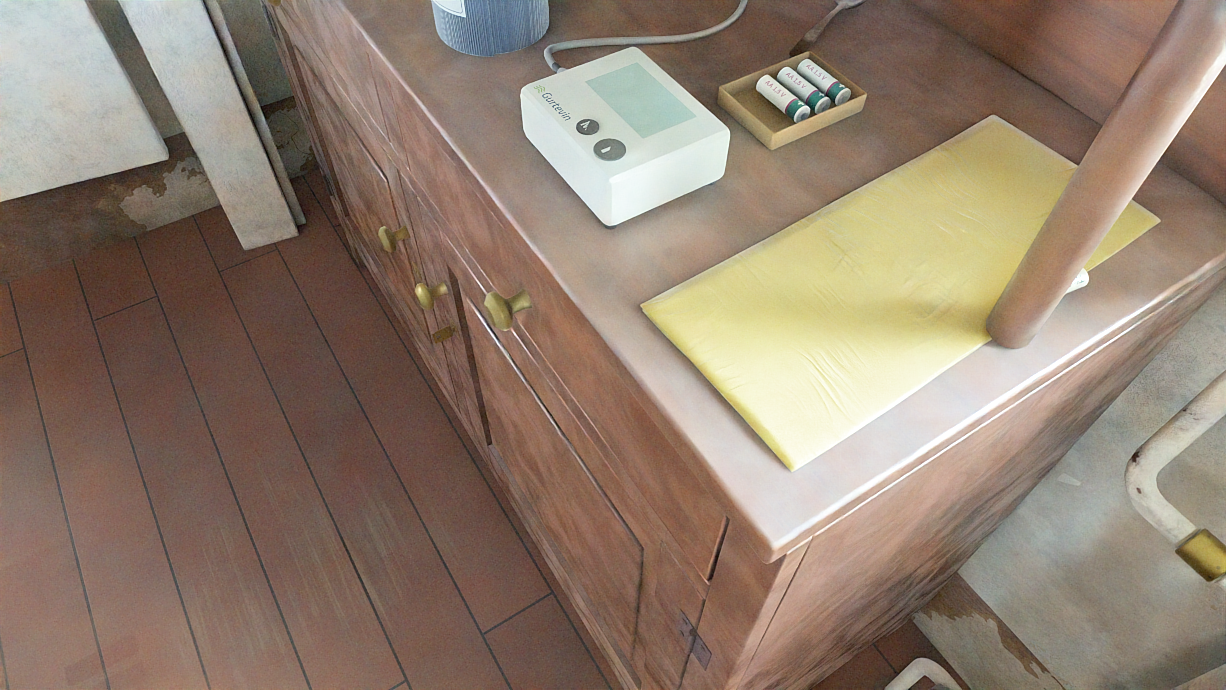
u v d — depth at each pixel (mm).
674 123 554
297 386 1516
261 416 1476
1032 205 577
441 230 851
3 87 1292
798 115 620
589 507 825
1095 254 550
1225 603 754
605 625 1056
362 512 1363
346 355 1561
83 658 1216
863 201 577
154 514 1358
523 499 1164
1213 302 643
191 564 1306
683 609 672
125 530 1340
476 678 1203
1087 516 855
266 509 1365
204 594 1276
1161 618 828
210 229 1763
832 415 469
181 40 1347
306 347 1571
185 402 1493
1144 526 796
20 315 1614
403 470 1412
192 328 1597
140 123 1426
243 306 1632
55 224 1638
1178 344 683
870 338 503
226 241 1741
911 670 1086
